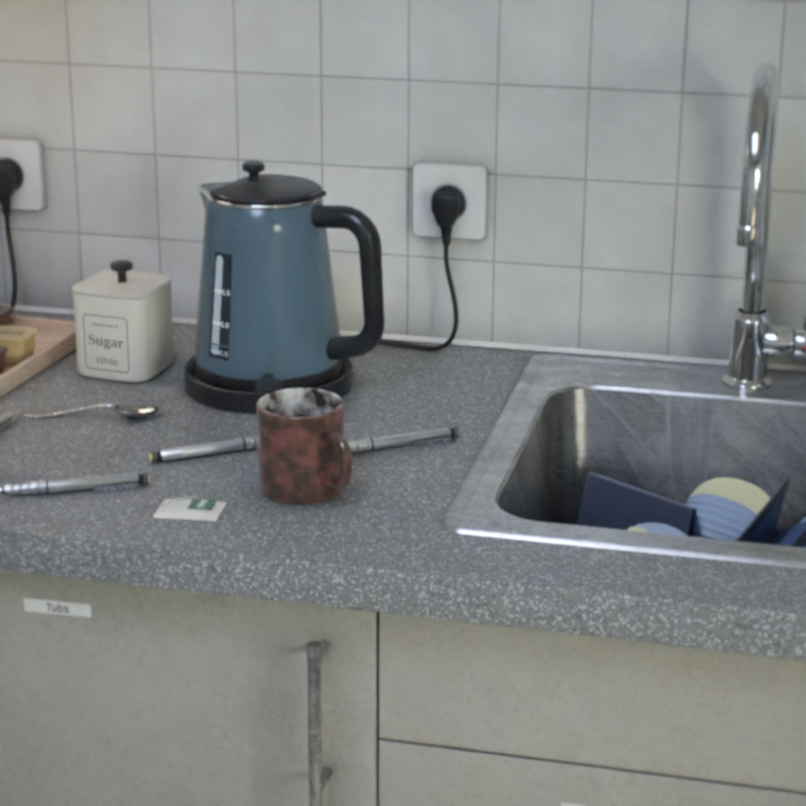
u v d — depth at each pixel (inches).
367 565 60.84
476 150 79.99
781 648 58.11
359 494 66.55
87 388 77.25
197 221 84.15
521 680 62.45
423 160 80.69
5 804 69.30
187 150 83.11
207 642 64.87
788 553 61.70
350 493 66.64
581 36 77.31
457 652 62.67
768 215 75.24
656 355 81.14
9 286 87.50
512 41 78.05
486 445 70.81
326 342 75.41
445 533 63.32
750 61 76.04
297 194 73.39
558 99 78.41
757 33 75.60
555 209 80.04
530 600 59.61
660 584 59.59
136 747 67.06
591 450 78.31
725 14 75.65
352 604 61.20
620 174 78.86
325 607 63.29
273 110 81.54
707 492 74.85
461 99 79.39
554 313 81.62
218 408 75.03
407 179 81.15
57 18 82.48
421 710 63.75
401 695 63.74
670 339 80.77
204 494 66.48
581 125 78.55
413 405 75.49
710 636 58.55
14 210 86.12
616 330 81.21
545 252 80.78
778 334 76.50
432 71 79.28
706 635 58.57
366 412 74.67
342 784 65.51
